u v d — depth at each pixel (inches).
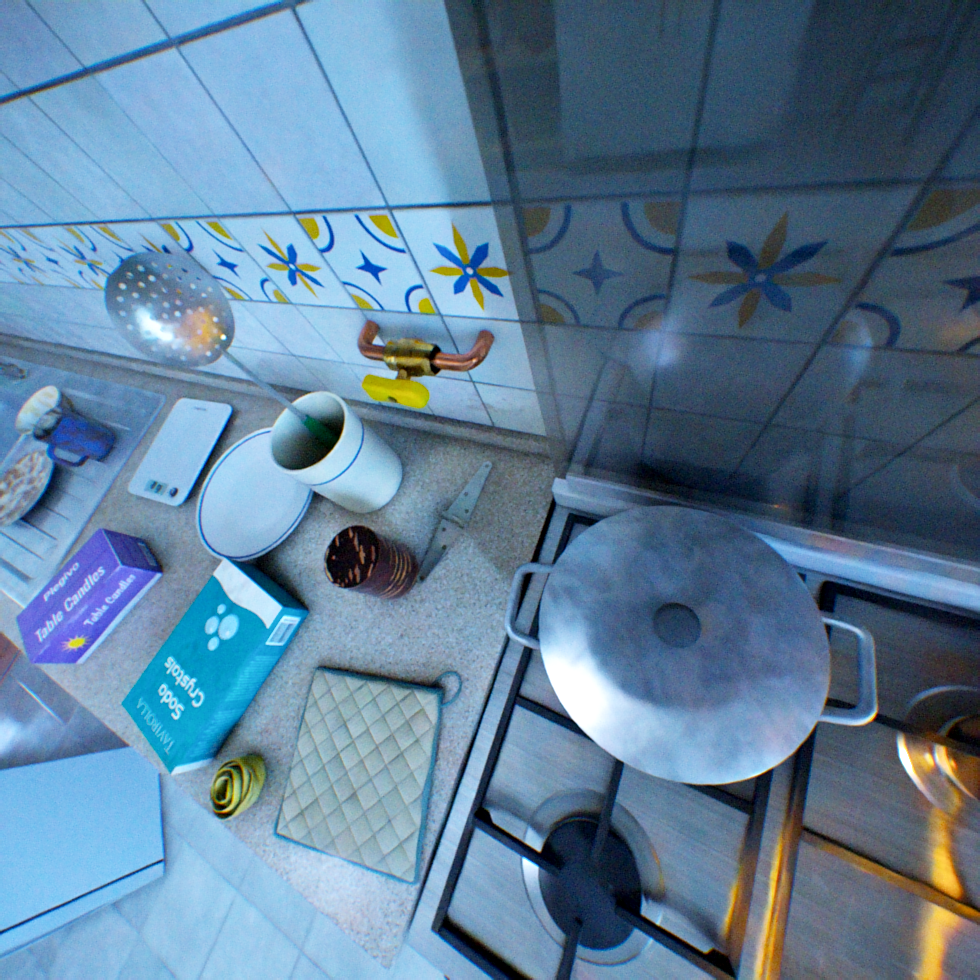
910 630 15.50
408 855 16.92
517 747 18.03
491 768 17.67
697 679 10.91
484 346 14.46
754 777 15.33
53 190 16.42
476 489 22.55
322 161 10.70
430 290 13.74
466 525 21.80
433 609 20.90
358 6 7.44
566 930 14.65
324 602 22.96
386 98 8.71
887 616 15.85
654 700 11.07
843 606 16.37
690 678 10.96
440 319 15.03
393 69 8.16
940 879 13.12
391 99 8.69
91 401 38.47
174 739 20.24
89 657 26.78
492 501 22.09
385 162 10.08
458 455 23.81
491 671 18.97
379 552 18.28
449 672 19.22
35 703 74.67
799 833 14.14
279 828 18.88
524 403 18.42
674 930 14.51
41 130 13.47
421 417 23.88
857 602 16.29
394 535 23.17
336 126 9.69
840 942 13.27
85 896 47.89
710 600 11.48
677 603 10.83
